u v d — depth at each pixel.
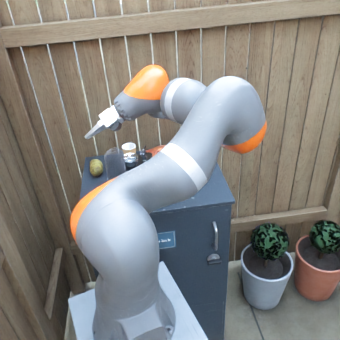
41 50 1.335
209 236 1.313
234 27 1.377
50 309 1.556
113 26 1.278
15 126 1.453
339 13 1.354
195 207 1.216
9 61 1.305
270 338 1.793
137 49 1.378
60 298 1.853
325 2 1.324
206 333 1.724
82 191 1.333
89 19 1.262
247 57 1.453
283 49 1.452
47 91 1.428
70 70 1.392
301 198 1.951
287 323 1.855
